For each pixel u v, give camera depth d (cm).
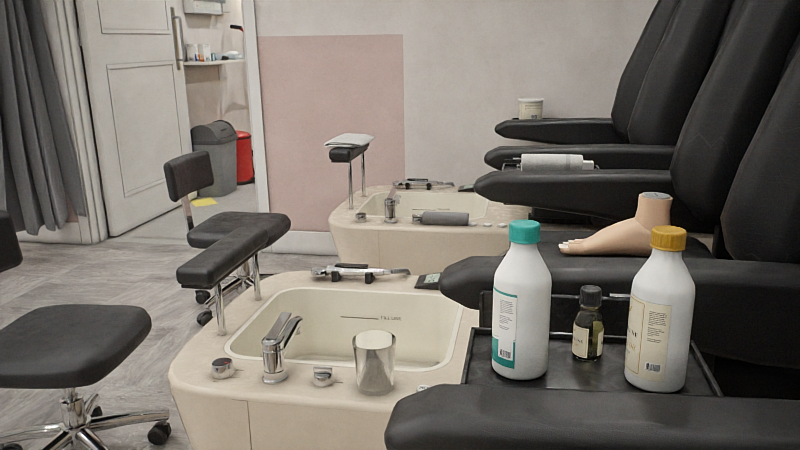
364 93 300.5
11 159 305.2
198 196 453.4
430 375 123.5
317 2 292.9
